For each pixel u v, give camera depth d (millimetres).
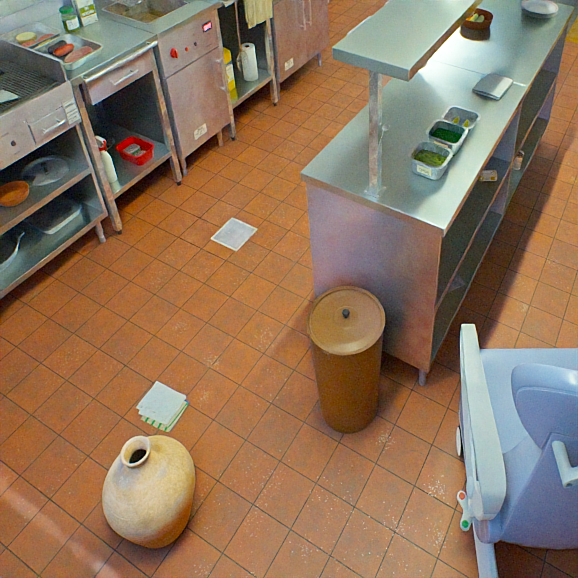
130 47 3158
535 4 3705
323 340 2275
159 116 3566
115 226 3442
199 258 3357
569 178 4034
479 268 3358
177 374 2775
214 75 3836
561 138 4412
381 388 2748
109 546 2204
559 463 1417
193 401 2670
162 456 2093
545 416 1411
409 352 2612
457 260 2624
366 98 4784
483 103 2809
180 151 3751
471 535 2269
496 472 1729
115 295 3132
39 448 2484
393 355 2683
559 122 4584
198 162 4056
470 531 2279
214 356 2857
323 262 2592
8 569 2137
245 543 2225
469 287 3016
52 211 3328
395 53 1950
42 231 3189
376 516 2312
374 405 2566
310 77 5028
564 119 4620
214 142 4246
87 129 3074
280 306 3106
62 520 2269
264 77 4456
